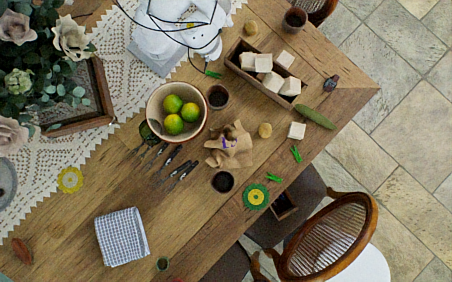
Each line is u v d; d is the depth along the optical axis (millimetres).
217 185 1414
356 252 1220
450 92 2252
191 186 1422
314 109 1453
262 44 1479
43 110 1019
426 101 2247
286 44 1479
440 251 2156
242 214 1410
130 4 1494
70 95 1013
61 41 917
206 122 1349
